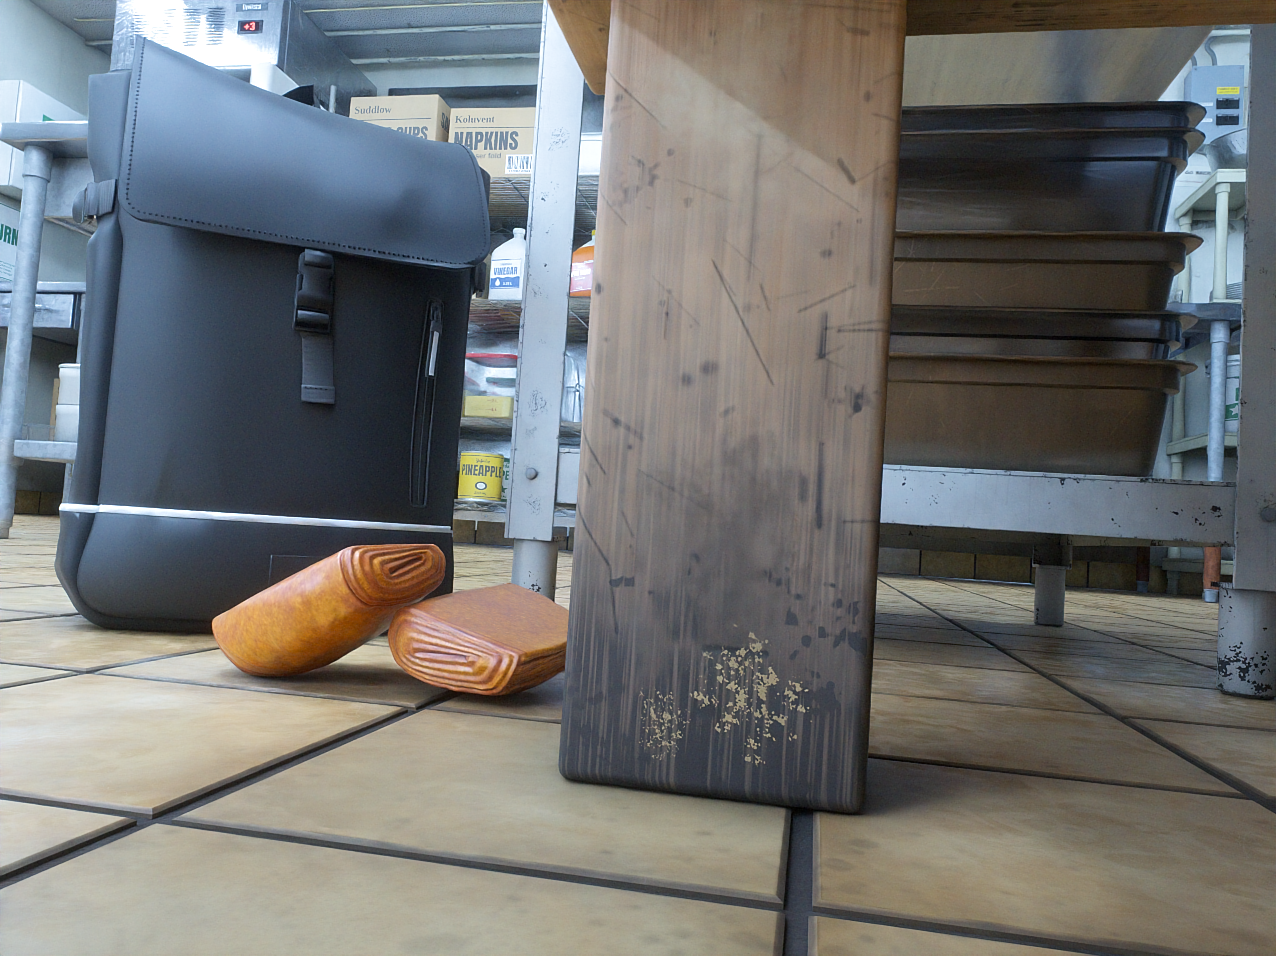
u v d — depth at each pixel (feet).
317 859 0.876
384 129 2.652
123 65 11.509
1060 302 2.655
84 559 2.219
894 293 2.745
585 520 1.204
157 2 11.477
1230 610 2.462
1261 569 2.415
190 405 2.256
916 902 0.868
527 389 2.818
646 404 1.199
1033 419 2.654
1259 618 2.419
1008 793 1.288
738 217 1.192
